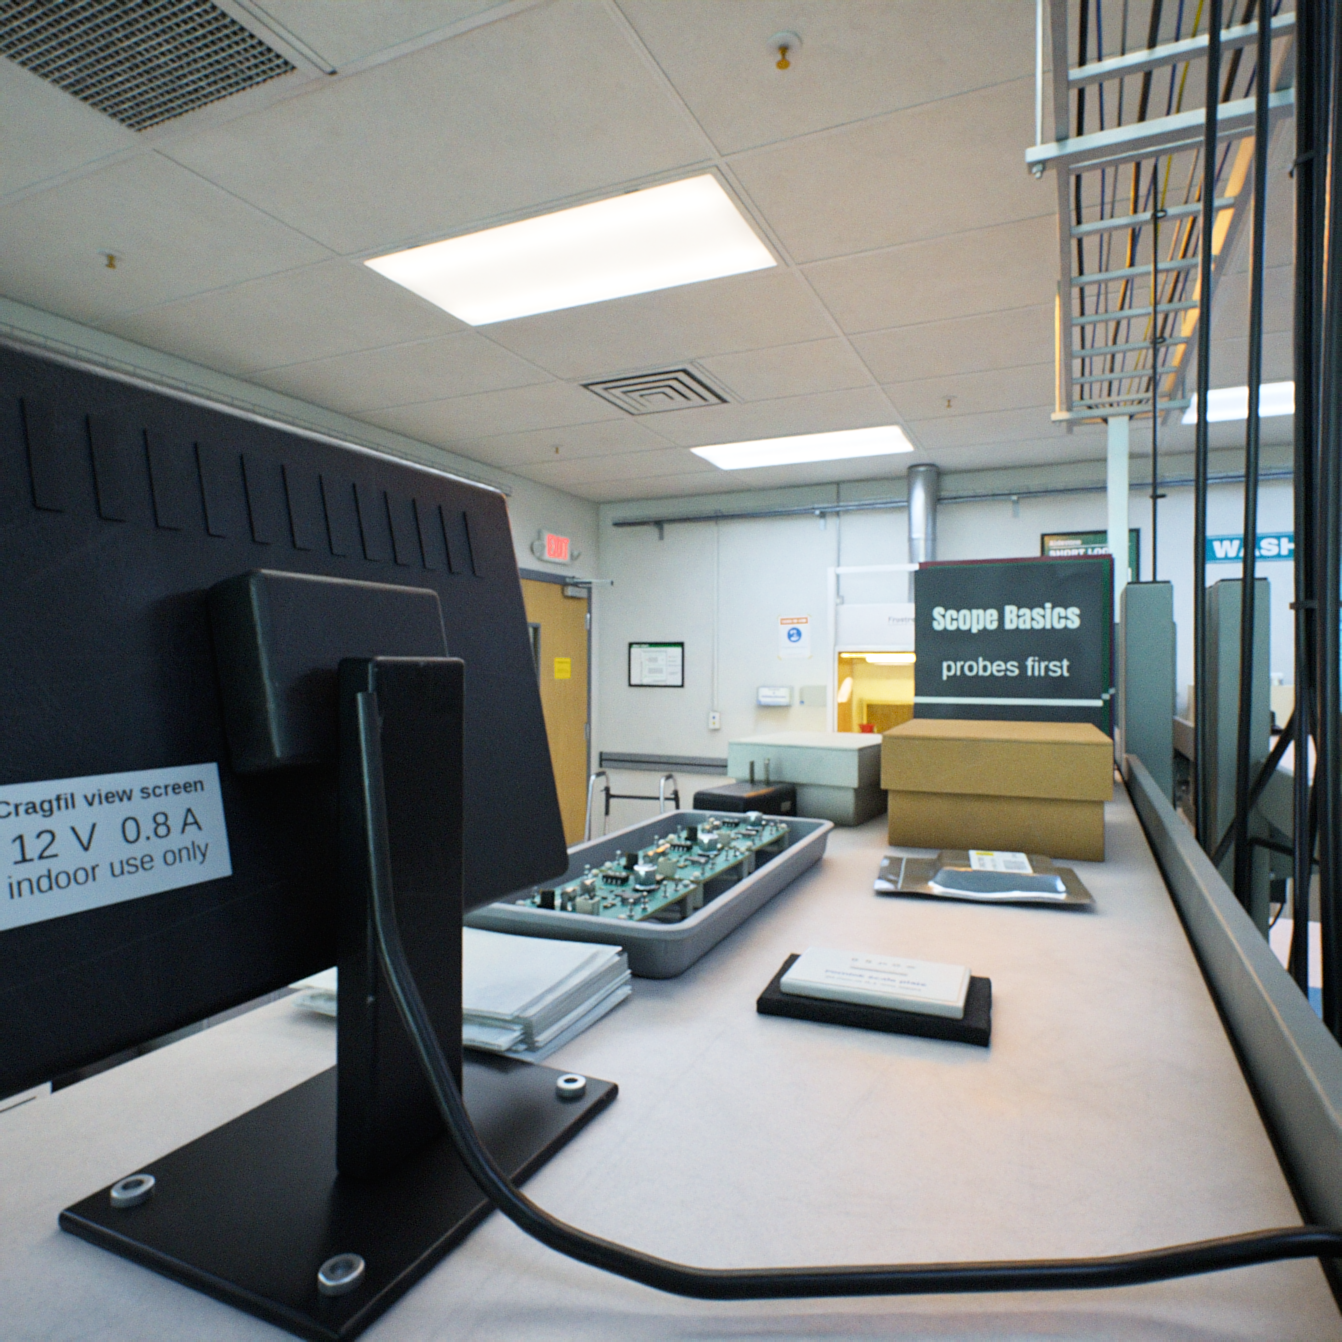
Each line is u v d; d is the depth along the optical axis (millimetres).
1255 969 268
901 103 1880
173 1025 168
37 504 164
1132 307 2932
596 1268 160
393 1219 178
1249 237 2448
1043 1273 158
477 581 285
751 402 3985
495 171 2145
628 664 6370
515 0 1589
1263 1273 169
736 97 1863
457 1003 215
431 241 2485
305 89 1837
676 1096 238
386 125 1965
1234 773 919
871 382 3701
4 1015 143
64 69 1768
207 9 1616
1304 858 424
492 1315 157
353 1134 191
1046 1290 158
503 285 2777
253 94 1848
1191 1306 160
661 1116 227
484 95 1860
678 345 3296
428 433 4554
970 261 2607
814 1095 239
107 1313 157
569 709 6092
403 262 2622
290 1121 216
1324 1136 184
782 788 630
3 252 2577
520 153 2069
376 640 212
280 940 192
